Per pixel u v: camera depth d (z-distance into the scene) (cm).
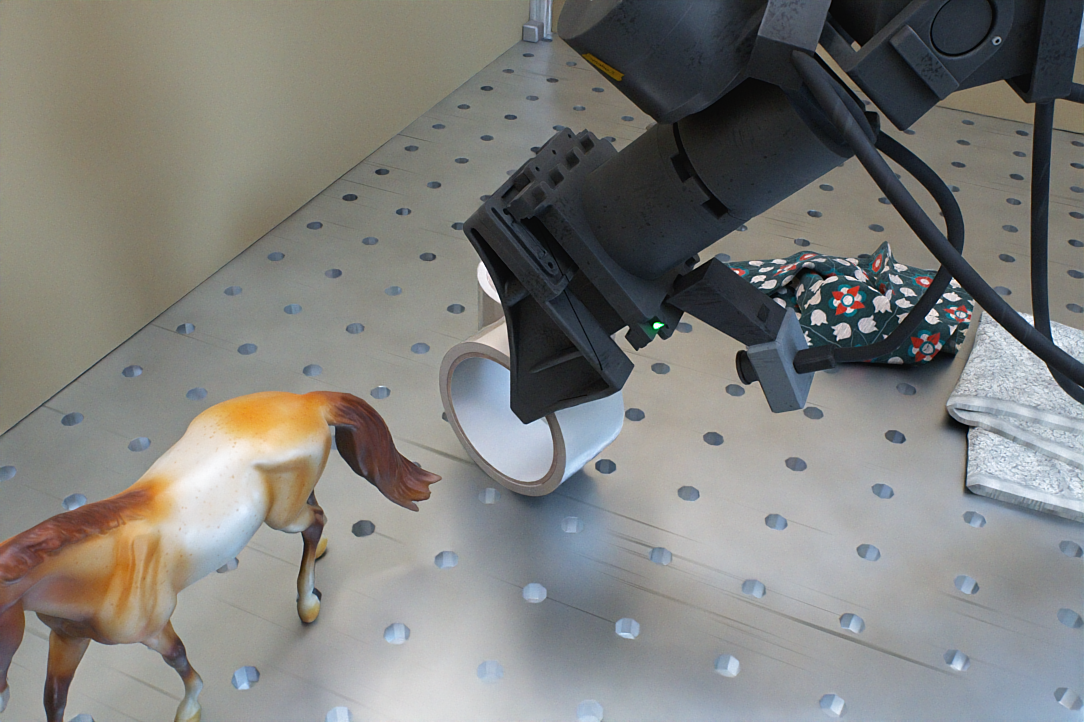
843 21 38.4
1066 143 94.3
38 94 53.2
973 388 61.7
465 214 79.5
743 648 47.8
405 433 58.9
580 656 47.1
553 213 42.2
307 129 77.1
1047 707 45.8
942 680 46.8
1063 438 58.9
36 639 46.7
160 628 38.2
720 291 44.3
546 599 49.7
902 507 55.6
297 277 71.5
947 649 48.2
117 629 36.3
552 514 54.2
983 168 89.4
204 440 39.8
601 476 56.7
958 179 87.5
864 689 46.2
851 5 36.7
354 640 47.3
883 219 81.4
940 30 34.4
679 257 43.2
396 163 86.0
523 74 102.6
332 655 46.6
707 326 68.6
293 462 40.6
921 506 55.7
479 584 50.2
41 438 57.4
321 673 45.8
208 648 46.7
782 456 58.5
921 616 49.7
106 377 61.9
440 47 93.4
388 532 52.7
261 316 67.6
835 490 56.5
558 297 43.5
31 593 32.8
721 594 50.3
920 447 59.6
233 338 65.6
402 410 60.5
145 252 64.2
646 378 63.8
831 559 52.4
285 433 40.7
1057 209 83.9
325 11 75.0
